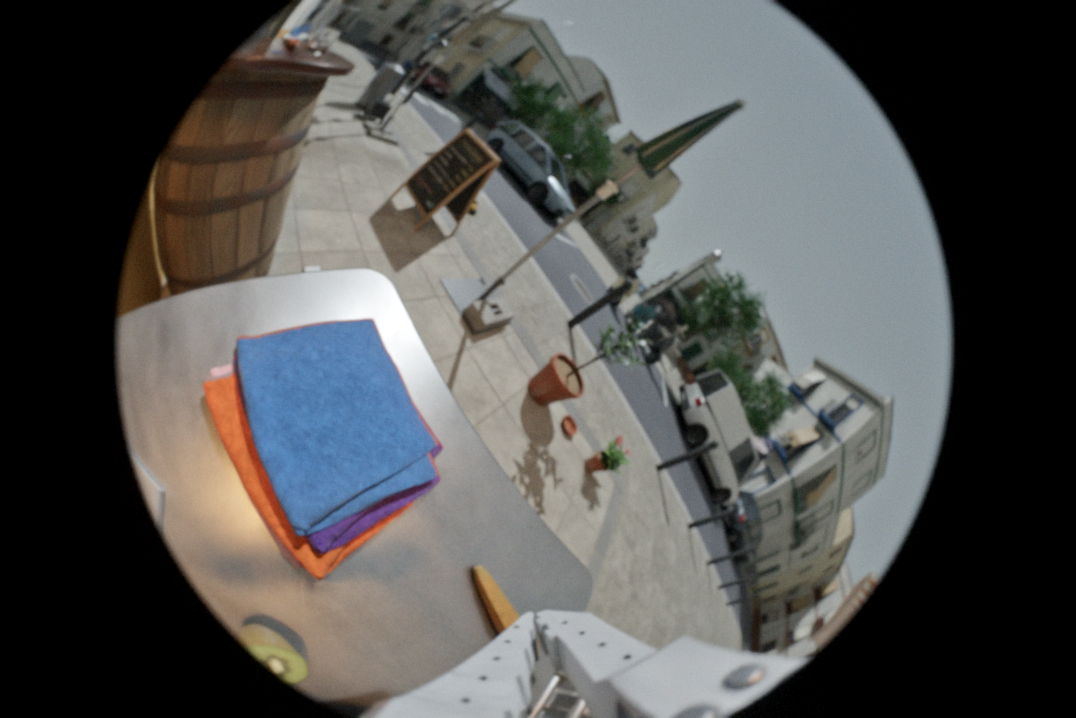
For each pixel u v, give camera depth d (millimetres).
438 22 1168
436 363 1241
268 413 99
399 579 121
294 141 277
